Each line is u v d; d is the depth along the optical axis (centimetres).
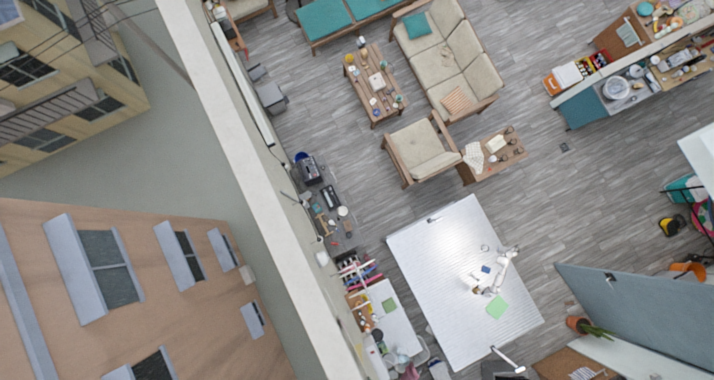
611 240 460.9
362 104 468.0
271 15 498.1
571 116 456.6
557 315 449.4
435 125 479.2
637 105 482.9
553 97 484.2
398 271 455.7
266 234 202.8
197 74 214.3
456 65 447.3
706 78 487.8
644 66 393.7
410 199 467.0
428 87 444.9
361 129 478.3
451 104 431.1
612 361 376.1
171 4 219.8
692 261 434.7
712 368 301.9
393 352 367.2
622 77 400.2
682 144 191.9
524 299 371.8
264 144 286.8
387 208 465.5
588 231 462.3
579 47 493.0
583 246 459.9
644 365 349.2
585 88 420.2
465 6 500.3
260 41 493.4
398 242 378.8
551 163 473.1
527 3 500.8
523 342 445.4
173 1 220.1
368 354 287.6
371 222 463.3
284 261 201.0
